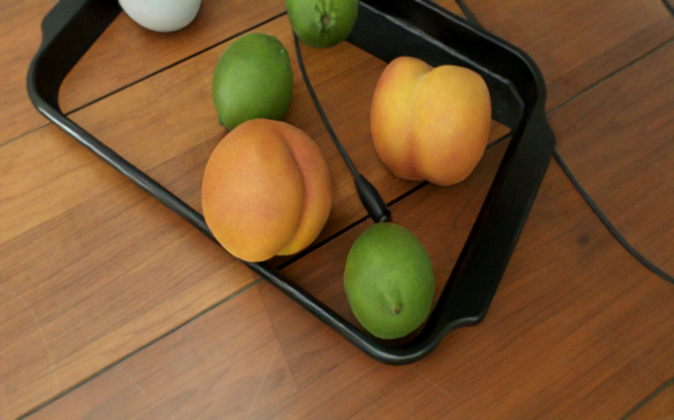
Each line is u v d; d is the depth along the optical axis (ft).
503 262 1.366
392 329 1.237
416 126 1.371
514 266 1.452
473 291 1.335
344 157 1.560
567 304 1.411
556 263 1.456
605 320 1.394
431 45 1.754
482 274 1.353
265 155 1.228
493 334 1.378
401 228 1.287
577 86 1.689
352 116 1.643
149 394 1.317
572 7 1.820
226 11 1.807
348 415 1.299
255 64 1.454
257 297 1.415
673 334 1.380
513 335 1.378
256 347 1.363
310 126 1.628
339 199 1.531
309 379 1.332
